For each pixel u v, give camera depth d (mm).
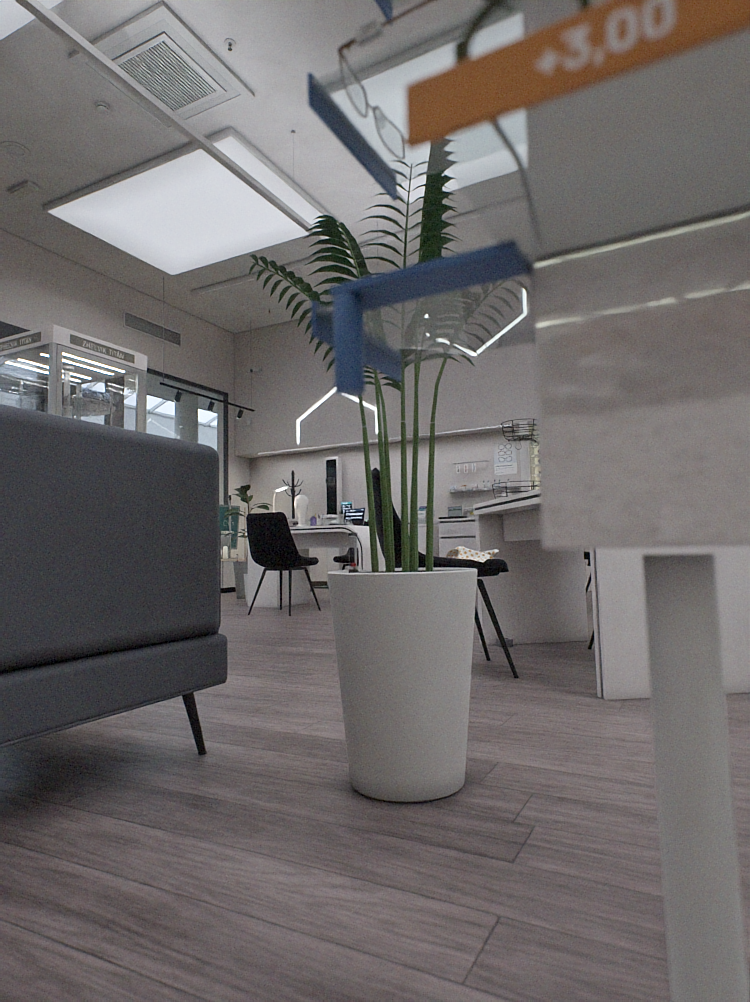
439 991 737
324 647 3368
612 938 830
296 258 7502
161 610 1462
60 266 7349
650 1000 720
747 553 2220
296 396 9365
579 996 726
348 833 1144
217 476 1660
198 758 1583
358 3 4080
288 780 1415
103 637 1320
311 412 9220
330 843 1107
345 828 1165
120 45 4343
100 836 1161
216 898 942
